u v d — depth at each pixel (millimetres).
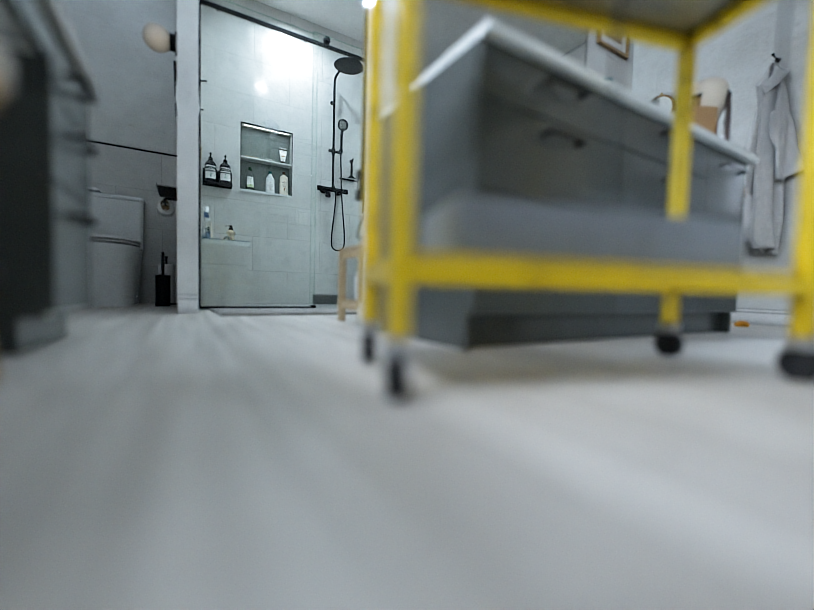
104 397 532
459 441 412
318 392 588
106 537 241
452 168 1089
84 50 2784
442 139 1131
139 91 2962
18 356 797
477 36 995
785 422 508
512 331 1182
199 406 505
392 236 536
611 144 1284
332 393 585
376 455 371
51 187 822
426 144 1206
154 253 3065
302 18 3438
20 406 484
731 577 222
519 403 560
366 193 815
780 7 2445
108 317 1728
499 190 1041
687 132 1011
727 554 242
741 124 2617
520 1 878
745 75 2598
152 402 516
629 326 1510
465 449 391
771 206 2384
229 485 308
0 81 488
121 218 2795
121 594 197
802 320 754
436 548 239
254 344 1053
